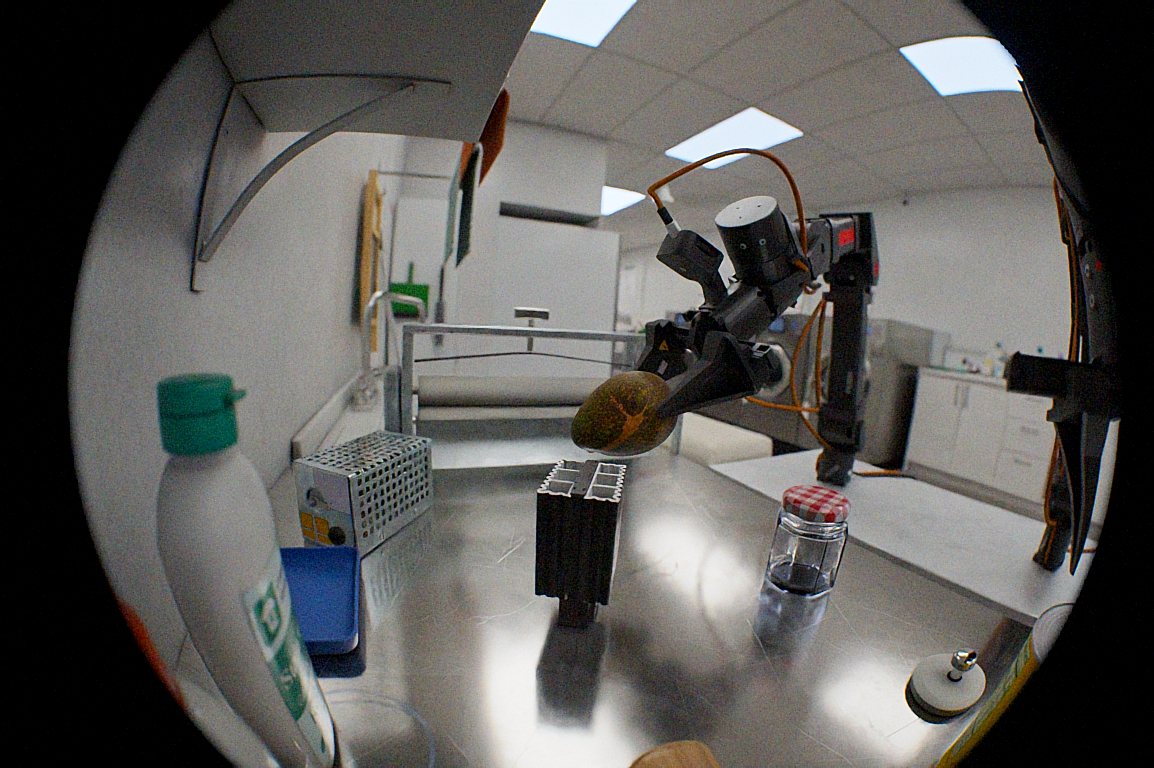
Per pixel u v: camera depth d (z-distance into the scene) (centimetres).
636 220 642.4
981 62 112.0
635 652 25.6
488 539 39.9
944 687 16.7
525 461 57.2
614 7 168.5
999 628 21.2
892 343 281.7
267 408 43.8
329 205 70.0
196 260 23.2
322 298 73.2
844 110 232.8
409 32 21.4
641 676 23.3
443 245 259.0
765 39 178.0
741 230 35.3
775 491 63.8
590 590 25.9
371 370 112.8
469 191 121.8
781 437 377.8
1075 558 8.6
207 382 10.6
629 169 420.7
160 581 15.6
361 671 20.4
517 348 355.0
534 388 65.6
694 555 39.3
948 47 119.9
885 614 27.8
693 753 13.0
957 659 17.0
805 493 34.0
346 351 105.2
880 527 49.6
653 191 34.7
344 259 93.3
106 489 11.2
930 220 330.3
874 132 250.4
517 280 346.2
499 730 18.2
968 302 301.8
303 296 59.2
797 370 361.3
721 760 16.4
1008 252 255.6
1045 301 224.1
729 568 36.9
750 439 258.8
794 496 33.4
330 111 31.3
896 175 313.8
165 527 8.7
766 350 33.0
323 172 61.2
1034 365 12.3
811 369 346.6
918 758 12.2
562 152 335.0
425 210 250.5
